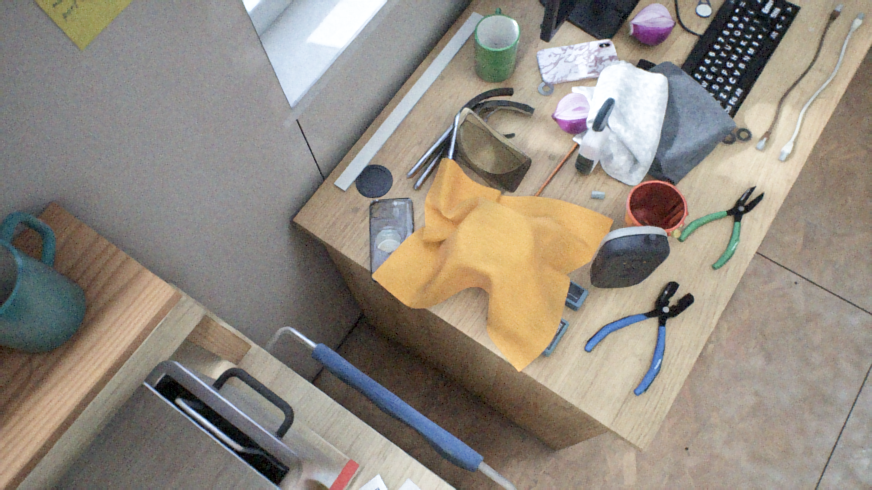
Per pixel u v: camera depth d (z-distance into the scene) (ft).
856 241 5.873
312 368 5.376
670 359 3.108
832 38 3.757
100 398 1.883
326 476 2.059
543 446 5.322
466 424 5.412
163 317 1.935
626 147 3.341
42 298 1.689
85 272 1.945
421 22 3.623
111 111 2.057
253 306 3.737
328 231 3.434
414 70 3.893
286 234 3.598
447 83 3.755
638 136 3.291
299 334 3.044
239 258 3.285
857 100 6.417
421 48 3.809
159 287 1.917
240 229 3.137
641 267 2.926
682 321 3.175
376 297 4.316
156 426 1.795
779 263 5.825
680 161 3.384
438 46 3.856
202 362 2.696
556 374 3.103
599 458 5.270
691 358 3.106
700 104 3.461
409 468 2.506
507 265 2.965
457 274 3.089
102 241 1.981
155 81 2.148
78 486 1.745
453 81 3.759
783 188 3.418
